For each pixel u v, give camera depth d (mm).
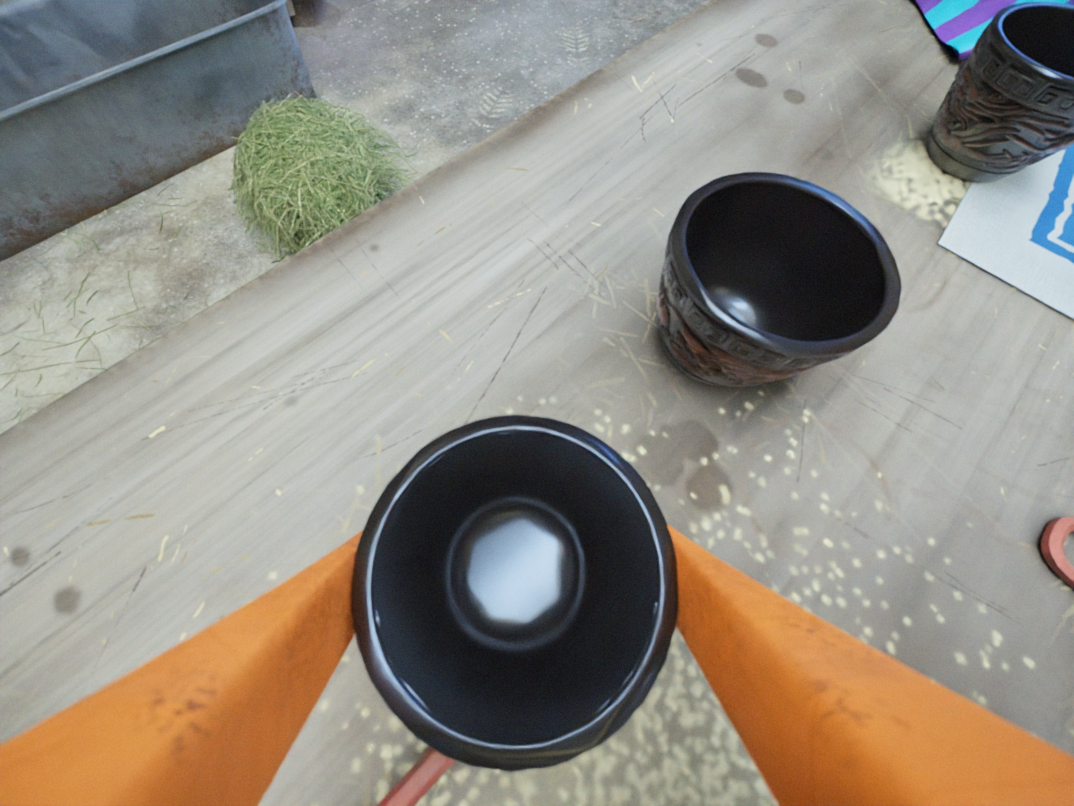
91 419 164
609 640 111
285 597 78
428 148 1359
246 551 149
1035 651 150
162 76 1059
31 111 940
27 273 1102
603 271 205
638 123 248
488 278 199
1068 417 187
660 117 251
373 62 1512
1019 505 170
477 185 222
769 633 67
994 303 210
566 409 176
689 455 171
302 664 74
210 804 52
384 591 101
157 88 1070
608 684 96
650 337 192
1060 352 201
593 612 127
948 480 173
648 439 173
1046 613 155
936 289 212
